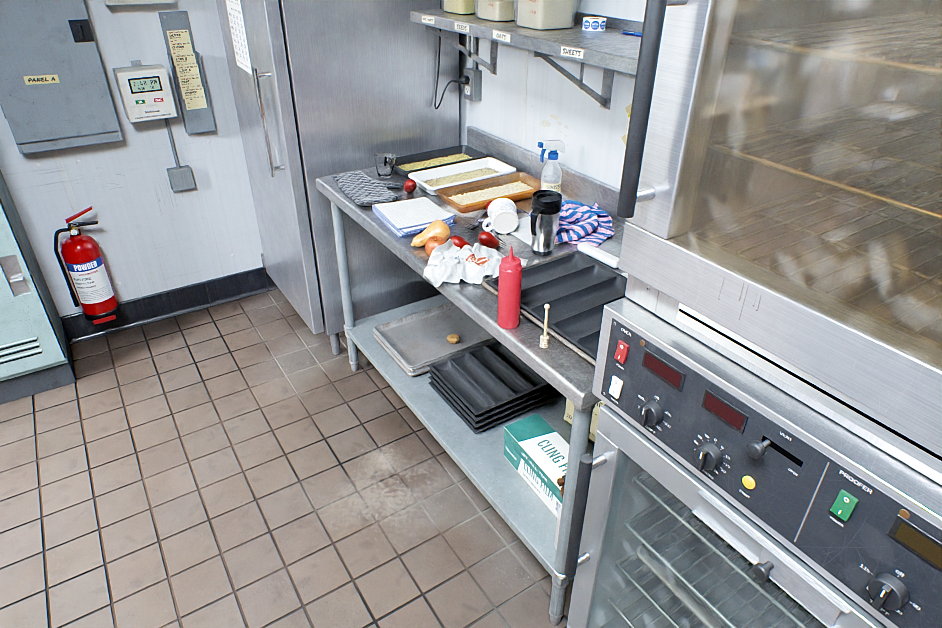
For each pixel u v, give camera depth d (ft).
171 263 10.017
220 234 10.249
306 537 6.632
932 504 2.357
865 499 2.534
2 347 7.979
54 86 7.840
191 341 9.732
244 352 9.497
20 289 7.851
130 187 9.191
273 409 8.384
